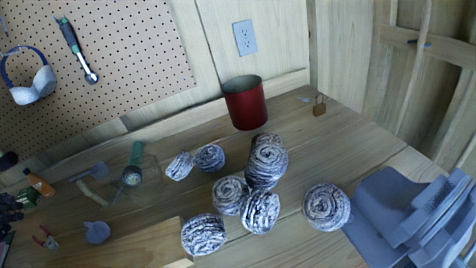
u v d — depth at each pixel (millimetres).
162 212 387
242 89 609
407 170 316
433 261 139
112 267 260
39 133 478
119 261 269
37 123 462
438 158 685
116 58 468
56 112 473
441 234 127
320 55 702
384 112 959
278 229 304
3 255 296
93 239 316
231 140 543
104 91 501
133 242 298
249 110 516
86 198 471
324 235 274
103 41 433
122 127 600
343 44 777
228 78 635
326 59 791
